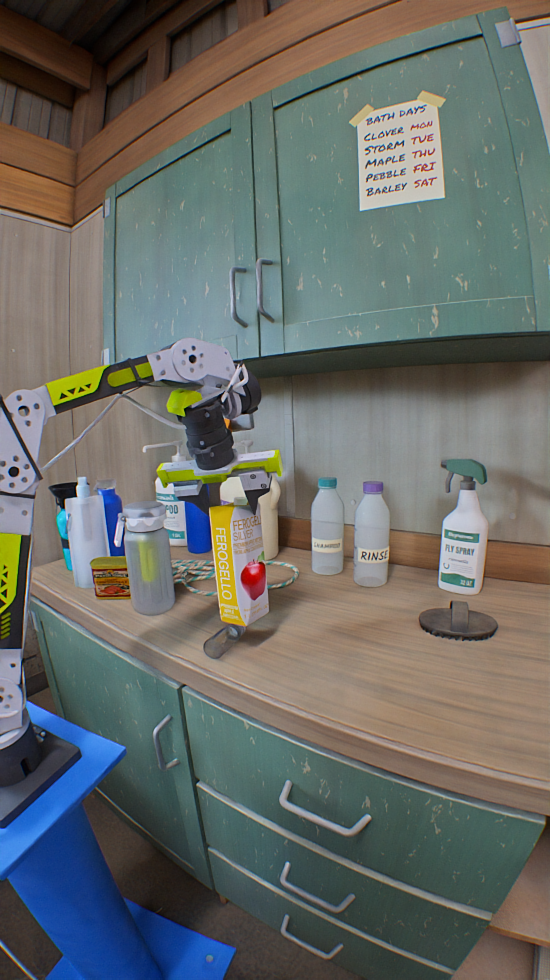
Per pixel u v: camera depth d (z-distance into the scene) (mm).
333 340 668
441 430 878
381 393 951
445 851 367
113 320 1021
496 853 328
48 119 1622
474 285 524
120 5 1427
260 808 553
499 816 326
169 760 691
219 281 801
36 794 353
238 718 545
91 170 1556
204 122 1145
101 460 1697
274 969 566
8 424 355
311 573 944
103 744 458
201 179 790
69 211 1655
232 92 1059
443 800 366
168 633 677
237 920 699
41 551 1702
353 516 1041
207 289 822
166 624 710
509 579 802
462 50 433
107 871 450
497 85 420
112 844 916
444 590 793
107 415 1628
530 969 408
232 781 582
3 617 363
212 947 617
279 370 968
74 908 368
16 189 1414
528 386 749
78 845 392
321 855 490
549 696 421
